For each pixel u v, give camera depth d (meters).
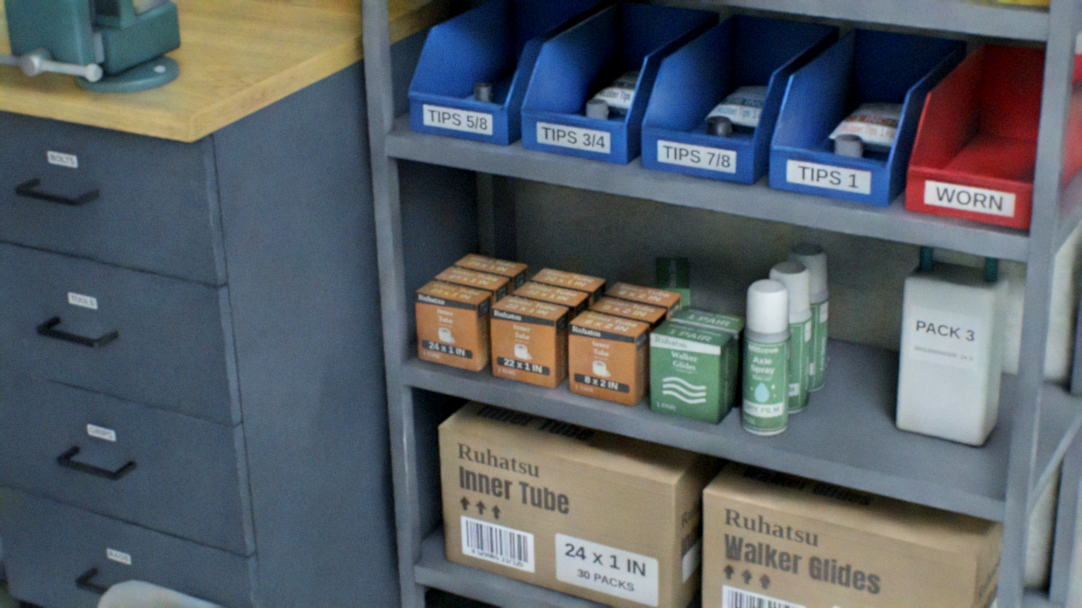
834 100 2.299
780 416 2.288
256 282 2.280
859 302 2.530
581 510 2.482
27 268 2.367
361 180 2.451
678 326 2.330
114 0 2.119
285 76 2.258
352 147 2.418
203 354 2.273
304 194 2.339
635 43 2.483
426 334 2.491
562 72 2.353
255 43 2.365
